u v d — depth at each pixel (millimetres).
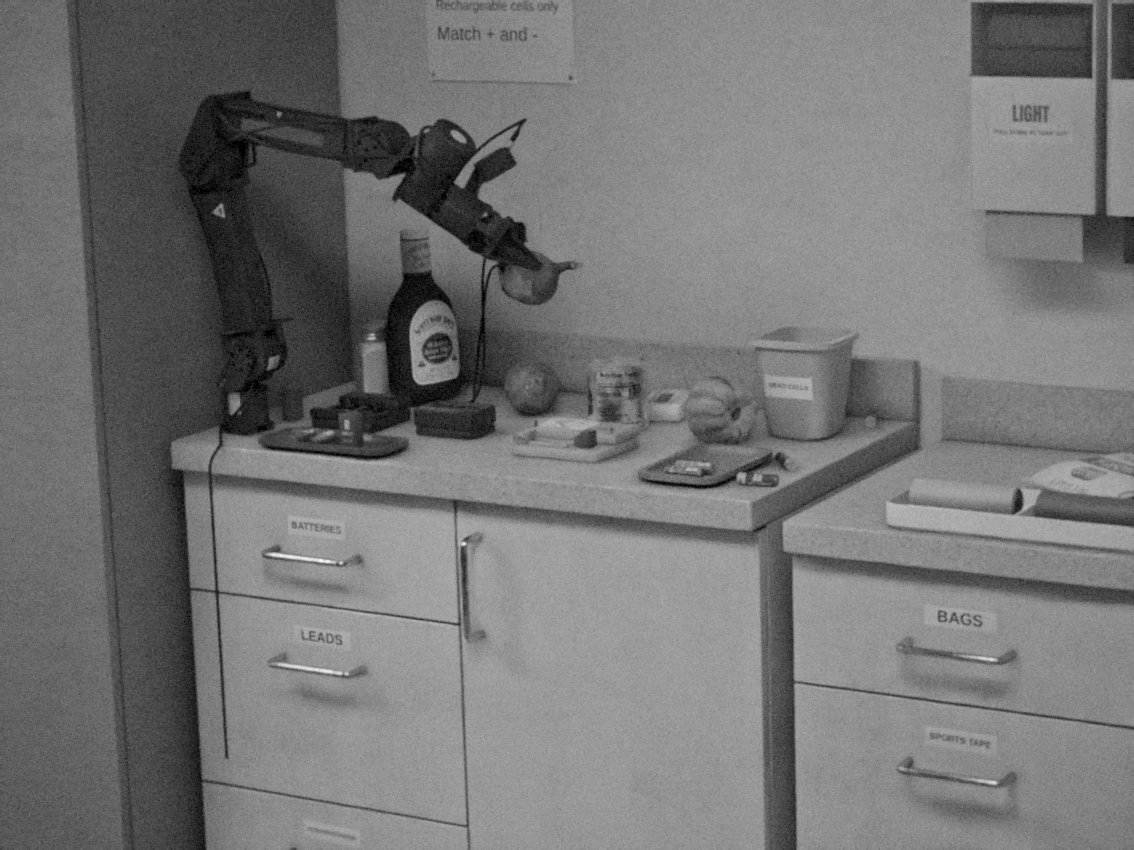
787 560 3562
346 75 4235
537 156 4100
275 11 4085
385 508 3761
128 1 3806
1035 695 3351
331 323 4264
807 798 3531
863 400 3892
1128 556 3243
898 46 3793
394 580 3777
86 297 3784
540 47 4058
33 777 4001
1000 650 3362
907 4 3775
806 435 3765
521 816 3751
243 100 3783
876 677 3450
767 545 3512
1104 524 3307
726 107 3936
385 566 3780
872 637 3442
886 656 3438
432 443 3826
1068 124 3571
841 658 3469
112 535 3868
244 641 3923
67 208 3769
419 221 4222
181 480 3985
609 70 4015
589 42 4022
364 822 3882
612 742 3657
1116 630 3285
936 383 3862
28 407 3871
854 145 3852
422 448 3799
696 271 4009
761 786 3560
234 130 3713
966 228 3796
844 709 3481
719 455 3687
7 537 3936
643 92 3995
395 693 3813
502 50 4090
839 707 3484
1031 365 3789
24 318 3843
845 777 3499
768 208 3935
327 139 3770
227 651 3942
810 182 3895
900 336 3874
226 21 3990
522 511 3656
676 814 3631
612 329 4095
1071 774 3348
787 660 3585
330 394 4160
